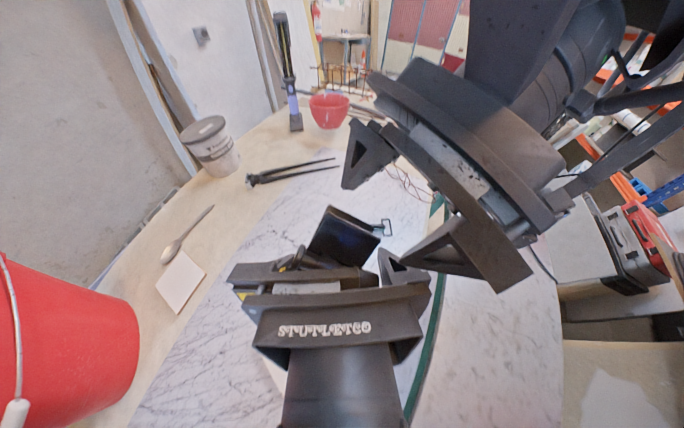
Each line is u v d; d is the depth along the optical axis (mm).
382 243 325
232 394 171
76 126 388
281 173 429
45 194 327
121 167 671
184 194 386
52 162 331
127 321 183
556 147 1042
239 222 344
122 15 257
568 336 548
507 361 214
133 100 597
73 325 94
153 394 144
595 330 415
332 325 66
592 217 522
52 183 349
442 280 337
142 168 798
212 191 392
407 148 64
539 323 244
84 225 534
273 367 196
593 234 495
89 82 366
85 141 449
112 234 704
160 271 268
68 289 113
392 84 64
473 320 268
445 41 2596
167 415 132
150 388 148
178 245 299
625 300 365
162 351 188
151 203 928
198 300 248
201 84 664
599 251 442
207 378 178
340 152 479
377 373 53
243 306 74
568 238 634
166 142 892
